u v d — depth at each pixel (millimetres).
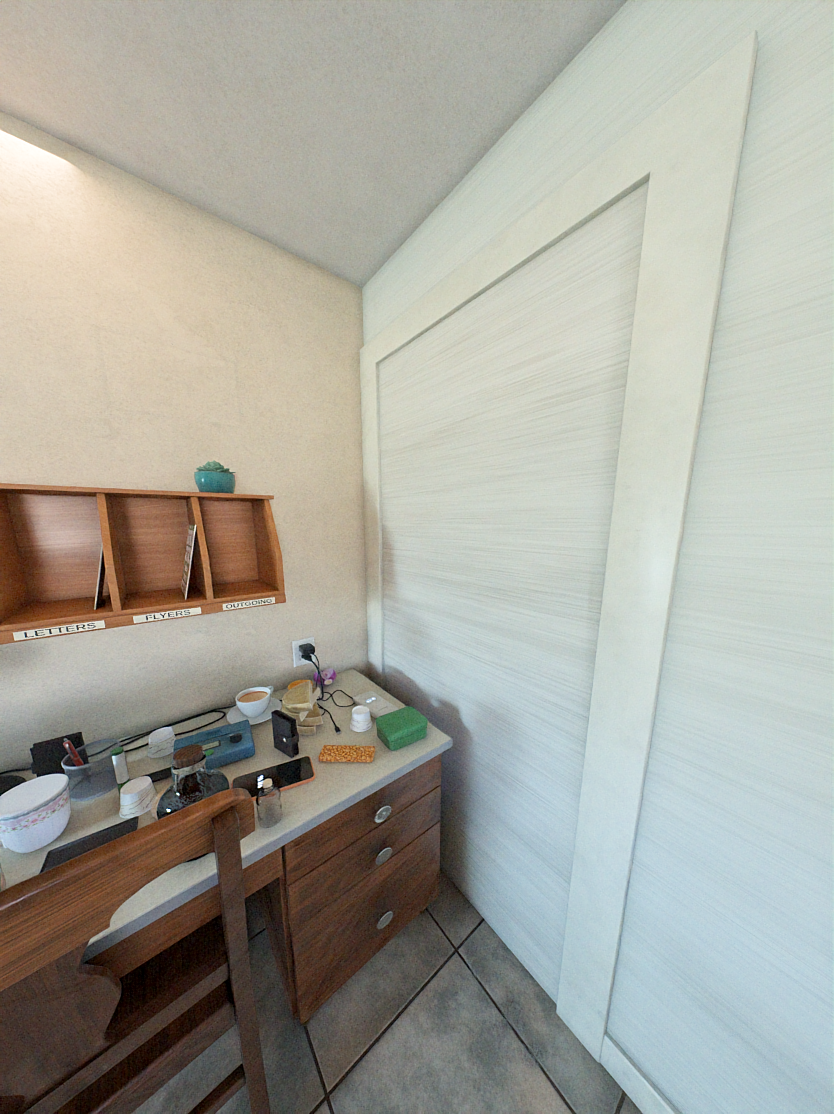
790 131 357
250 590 788
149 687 820
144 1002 508
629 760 547
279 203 734
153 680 823
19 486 552
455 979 782
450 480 804
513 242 596
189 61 508
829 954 407
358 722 821
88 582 717
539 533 637
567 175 530
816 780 398
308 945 634
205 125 590
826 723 387
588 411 543
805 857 413
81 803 613
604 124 485
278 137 608
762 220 380
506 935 840
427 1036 695
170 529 792
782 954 441
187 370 775
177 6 453
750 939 465
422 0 448
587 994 662
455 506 801
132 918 435
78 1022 373
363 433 1061
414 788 755
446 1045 684
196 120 582
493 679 772
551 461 602
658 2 425
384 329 941
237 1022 507
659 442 465
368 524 1104
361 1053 674
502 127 593
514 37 483
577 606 596
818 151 345
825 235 348
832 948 405
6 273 597
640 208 460
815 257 354
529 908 769
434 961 814
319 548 1040
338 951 685
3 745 681
